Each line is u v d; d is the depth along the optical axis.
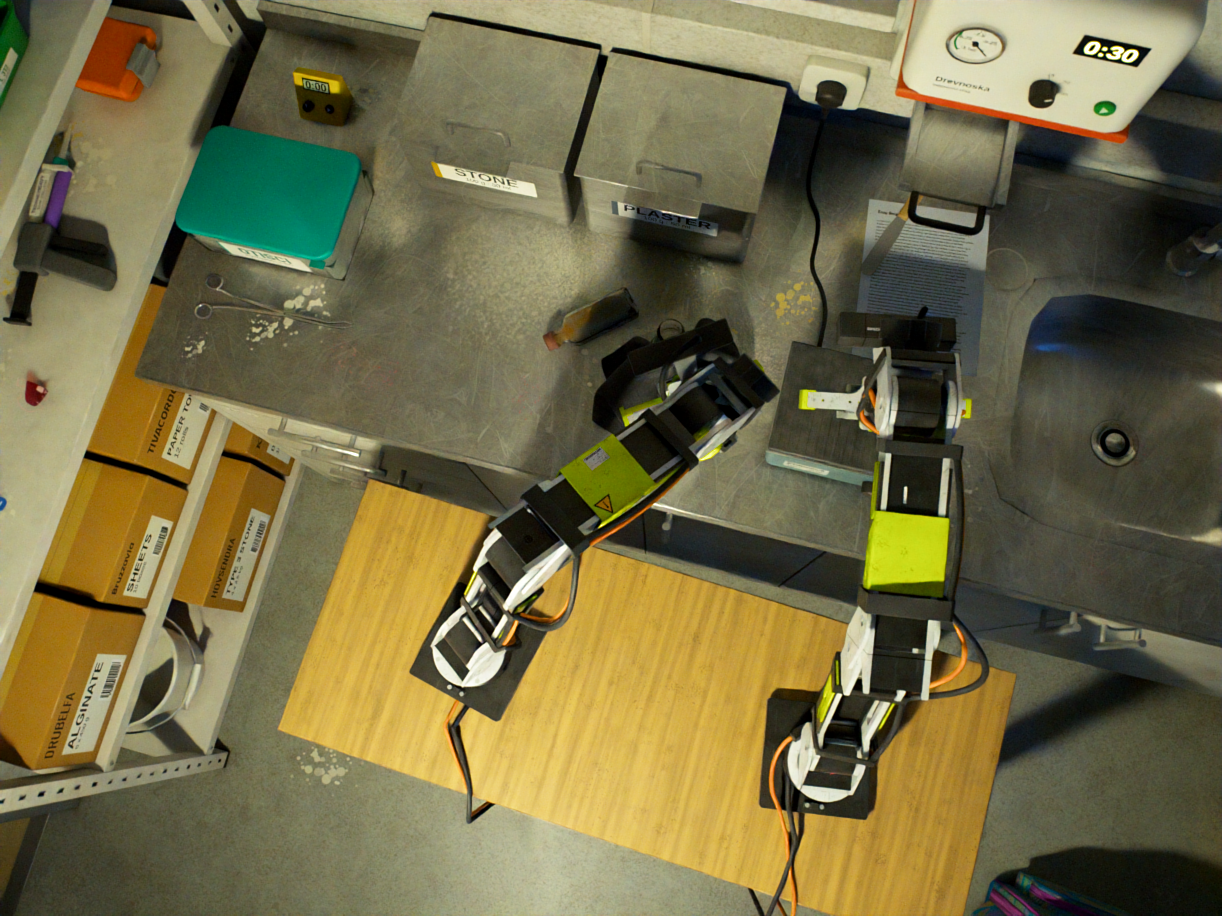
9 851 2.151
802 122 1.453
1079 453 1.511
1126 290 1.412
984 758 1.308
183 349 1.449
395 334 1.441
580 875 2.097
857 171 1.474
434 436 1.403
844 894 1.275
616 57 1.335
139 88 1.514
